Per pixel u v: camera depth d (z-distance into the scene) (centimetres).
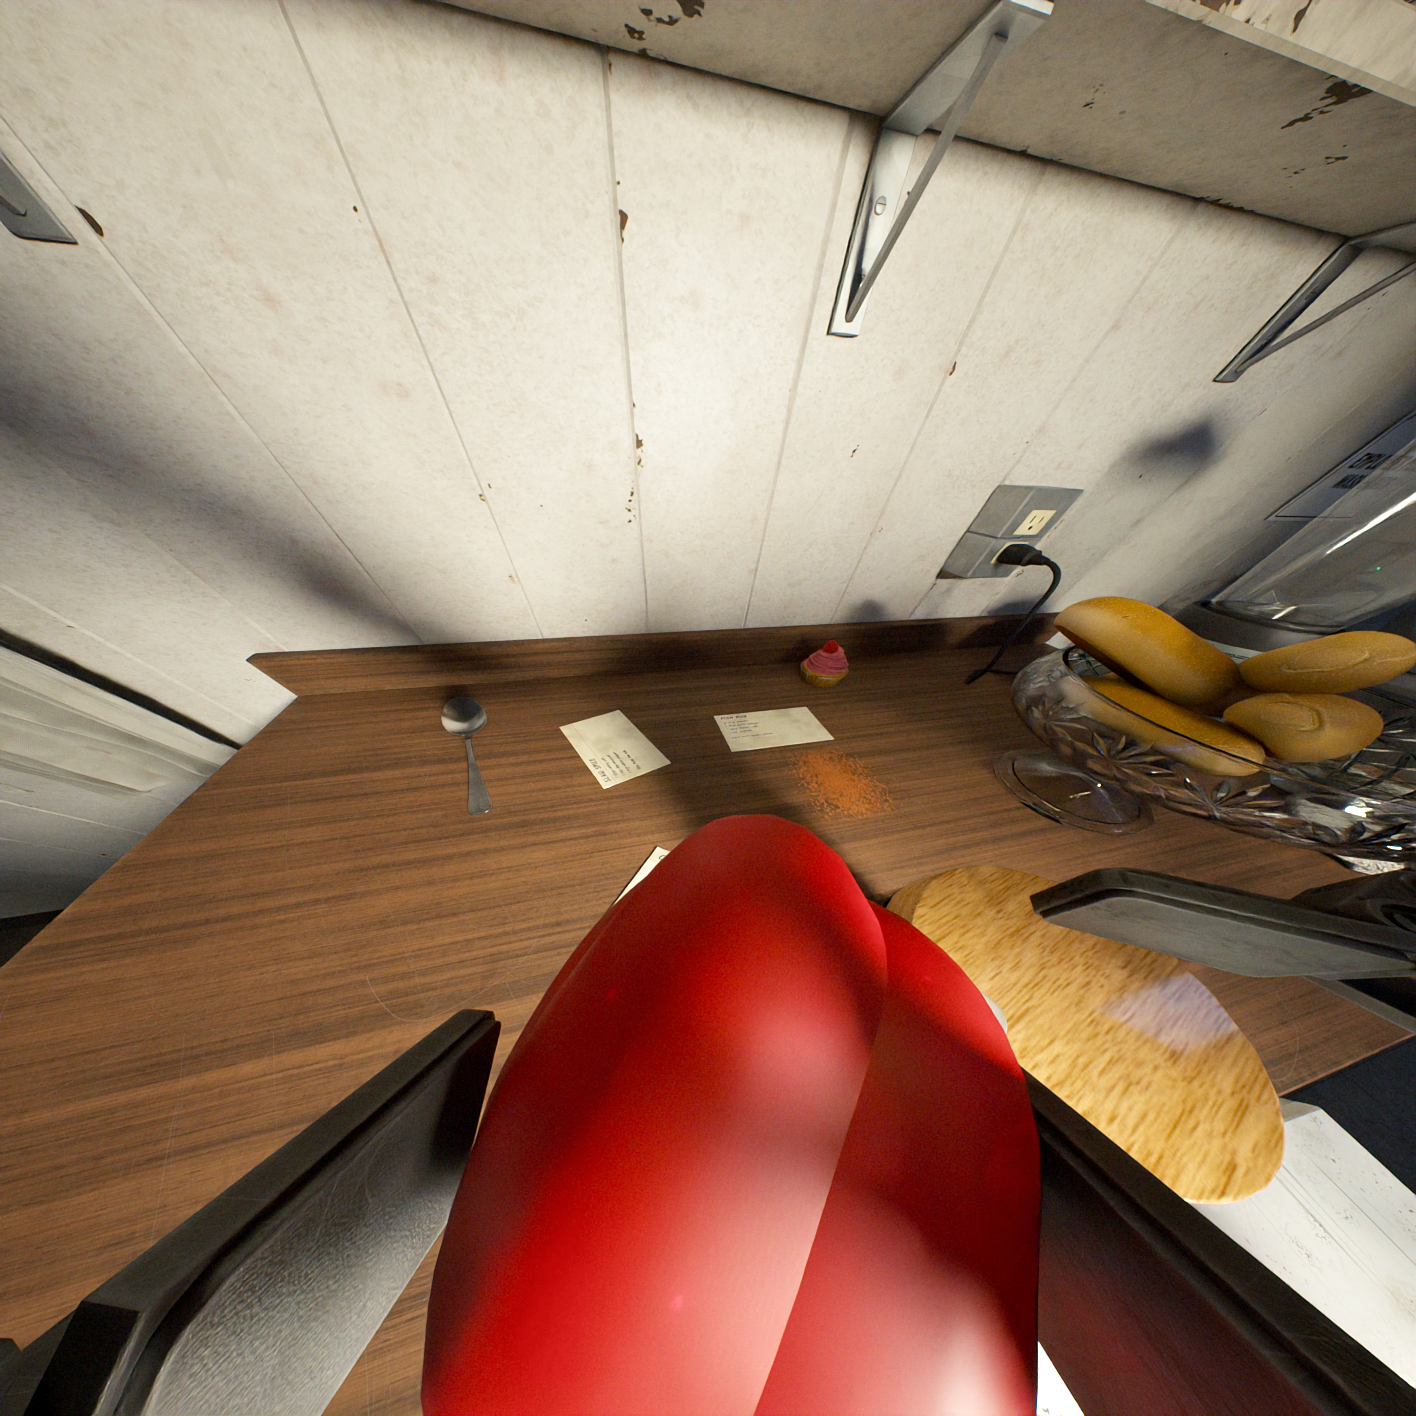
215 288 20.0
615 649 45.7
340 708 40.9
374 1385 11.9
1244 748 22.9
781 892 5.0
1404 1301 22.0
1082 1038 10.4
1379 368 36.1
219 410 23.8
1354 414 39.9
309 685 41.3
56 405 22.3
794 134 19.4
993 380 30.7
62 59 14.9
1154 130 19.3
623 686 46.9
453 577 36.0
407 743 36.7
